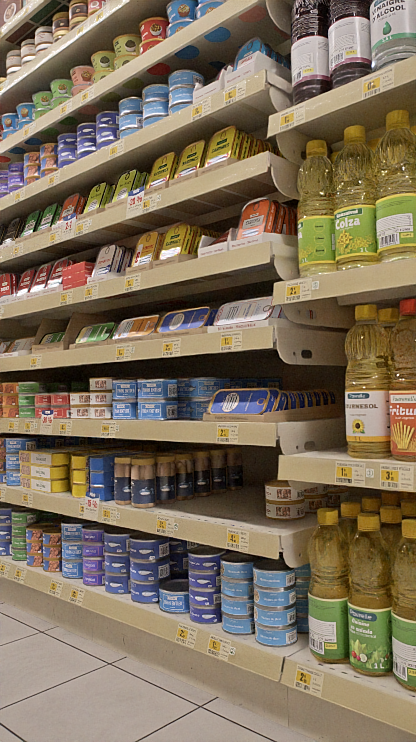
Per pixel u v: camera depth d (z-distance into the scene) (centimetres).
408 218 102.2
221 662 126.7
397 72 99.3
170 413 146.2
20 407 186.3
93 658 147.7
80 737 113.7
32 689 132.8
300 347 123.5
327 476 108.0
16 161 206.8
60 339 177.9
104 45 171.4
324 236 114.0
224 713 120.8
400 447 102.2
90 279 160.3
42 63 173.6
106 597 152.5
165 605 140.8
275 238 123.4
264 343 117.8
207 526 128.6
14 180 190.3
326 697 106.8
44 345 179.4
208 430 128.3
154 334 142.2
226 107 124.9
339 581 113.0
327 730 109.0
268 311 122.0
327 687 107.3
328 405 136.5
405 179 102.7
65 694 130.2
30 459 182.3
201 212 156.3
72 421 163.2
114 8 150.8
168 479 152.7
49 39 178.9
